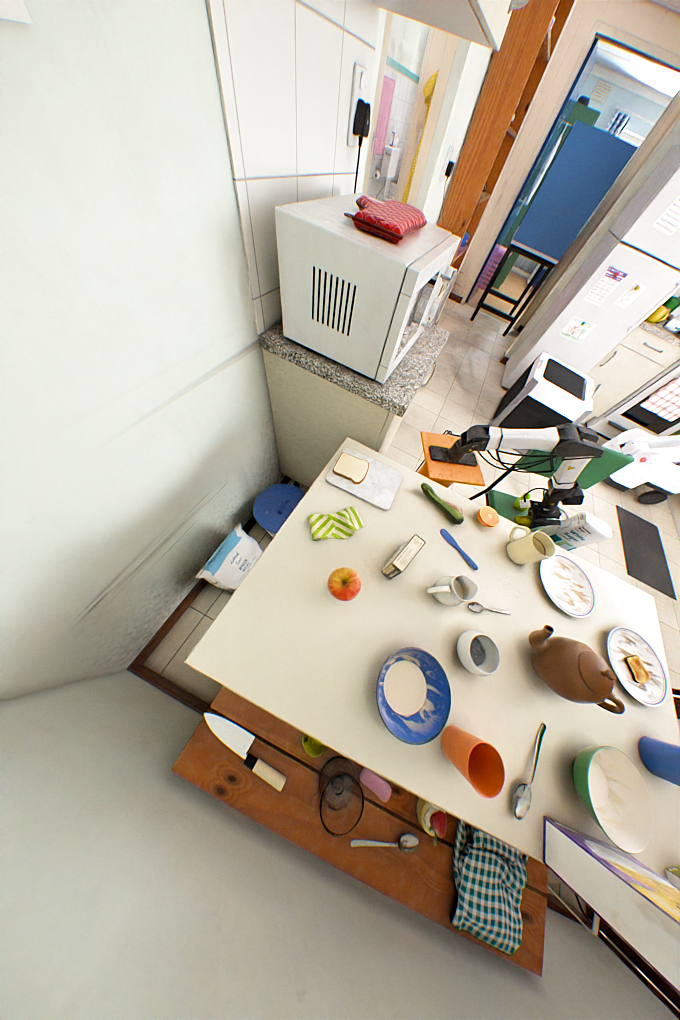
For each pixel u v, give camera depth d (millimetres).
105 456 487
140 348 450
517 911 551
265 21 359
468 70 1023
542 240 2511
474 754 443
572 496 868
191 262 455
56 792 420
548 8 995
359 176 751
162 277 425
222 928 364
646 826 414
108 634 738
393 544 645
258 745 624
